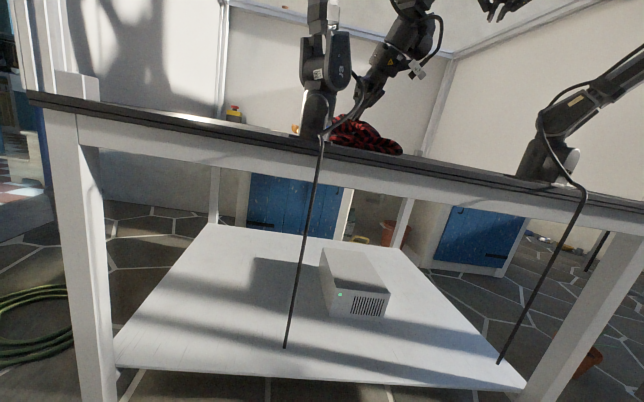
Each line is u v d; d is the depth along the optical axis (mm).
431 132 1501
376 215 2509
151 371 875
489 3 706
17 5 352
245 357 715
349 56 451
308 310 952
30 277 1192
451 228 1927
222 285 1002
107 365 600
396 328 945
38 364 831
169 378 863
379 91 643
